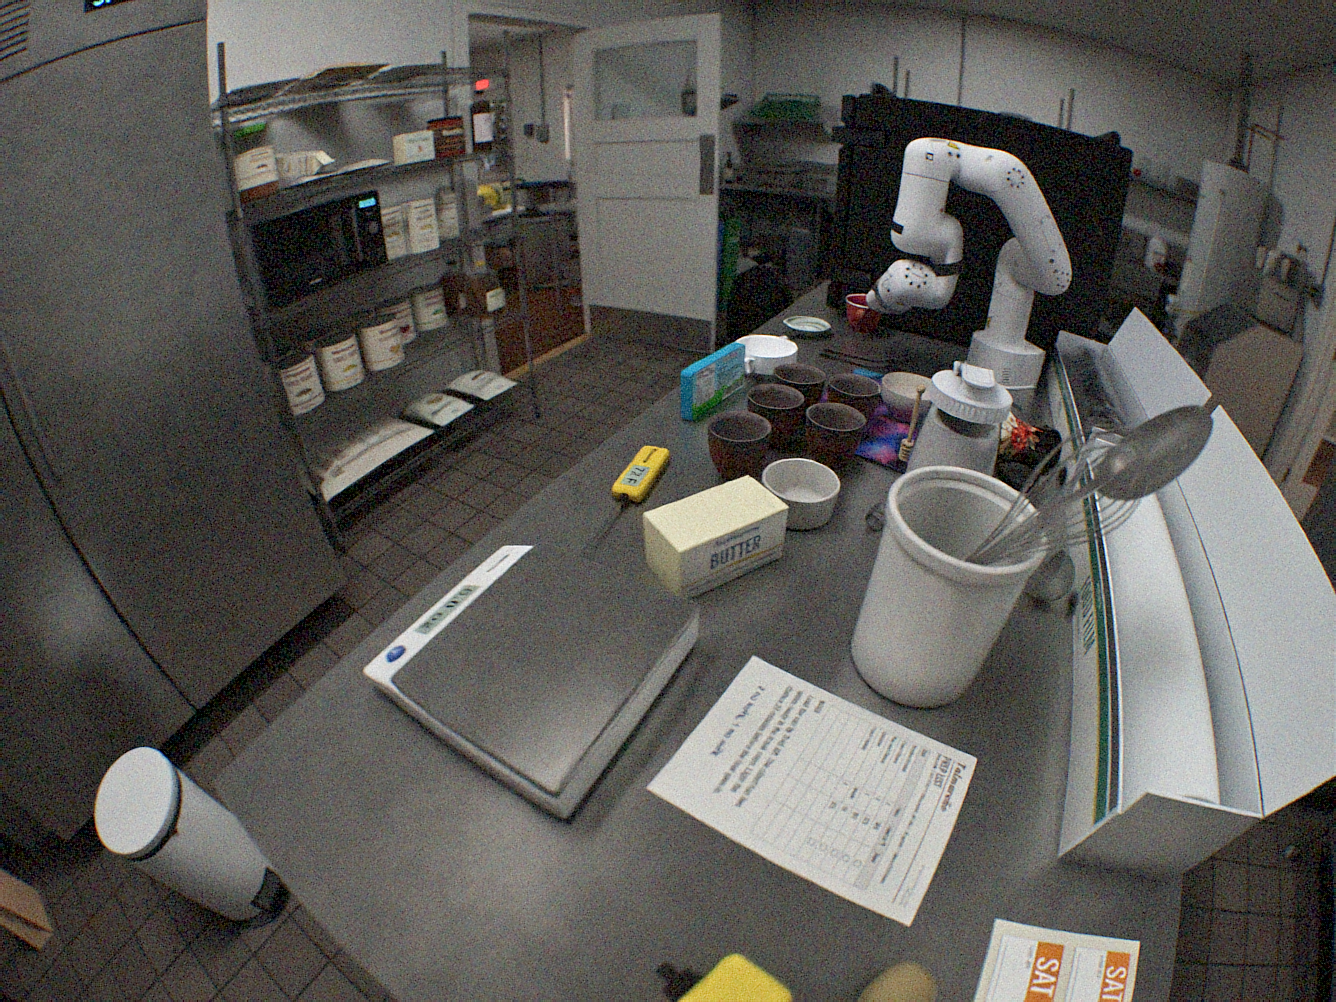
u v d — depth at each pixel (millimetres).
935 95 3666
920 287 840
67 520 700
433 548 1906
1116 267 3154
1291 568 267
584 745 343
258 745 357
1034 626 483
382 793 345
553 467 2338
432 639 410
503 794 358
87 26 323
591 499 652
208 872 676
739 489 555
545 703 369
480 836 329
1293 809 831
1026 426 672
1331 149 1129
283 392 1460
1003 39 3069
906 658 394
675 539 493
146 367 823
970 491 417
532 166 5920
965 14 3088
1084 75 2891
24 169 370
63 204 496
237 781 325
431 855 311
